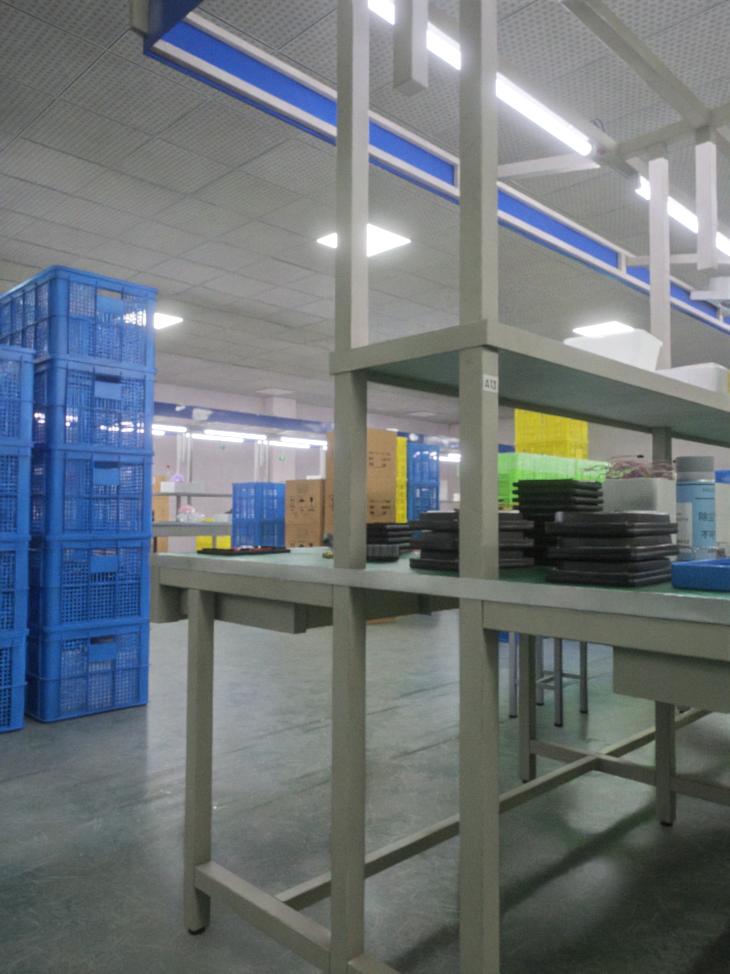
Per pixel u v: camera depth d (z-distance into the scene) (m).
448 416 17.294
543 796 2.225
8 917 1.542
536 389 1.468
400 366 1.249
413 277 7.232
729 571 0.856
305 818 2.054
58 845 1.878
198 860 1.482
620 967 1.382
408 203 5.520
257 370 11.922
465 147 1.051
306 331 9.378
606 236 6.141
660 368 2.064
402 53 1.145
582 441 7.288
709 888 1.678
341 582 1.198
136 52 3.734
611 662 4.282
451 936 1.481
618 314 8.512
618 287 7.505
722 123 1.990
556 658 2.977
